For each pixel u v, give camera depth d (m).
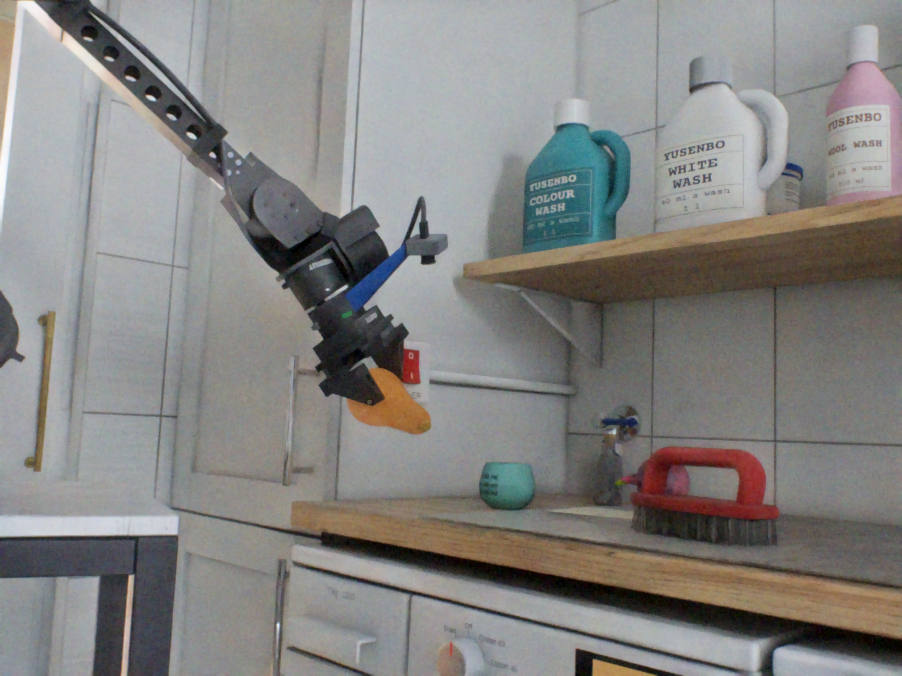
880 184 0.890
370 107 1.190
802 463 1.166
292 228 0.910
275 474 1.204
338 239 0.937
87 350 1.330
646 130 1.410
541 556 0.773
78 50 0.858
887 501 1.083
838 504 1.126
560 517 0.964
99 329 1.339
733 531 0.763
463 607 0.827
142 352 1.386
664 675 0.661
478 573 0.881
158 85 0.875
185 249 1.448
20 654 1.288
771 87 1.258
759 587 0.626
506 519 0.914
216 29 1.467
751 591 0.630
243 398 1.288
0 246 1.299
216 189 1.420
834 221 0.870
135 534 0.664
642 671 0.675
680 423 1.307
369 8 1.198
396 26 1.232
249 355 1.289
